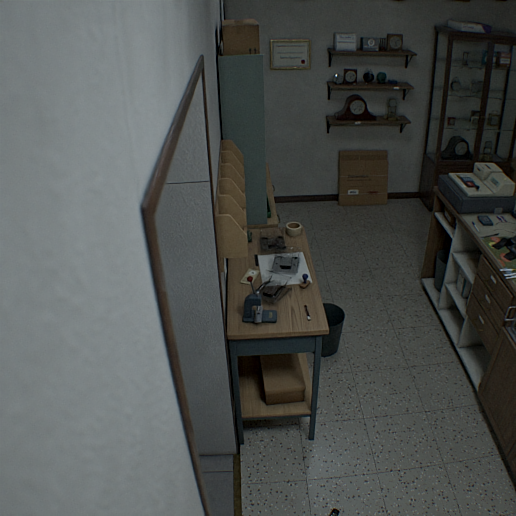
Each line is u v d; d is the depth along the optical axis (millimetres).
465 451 2548
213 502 2369
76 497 293
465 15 4212
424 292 3857
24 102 254
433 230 3607
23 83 251
